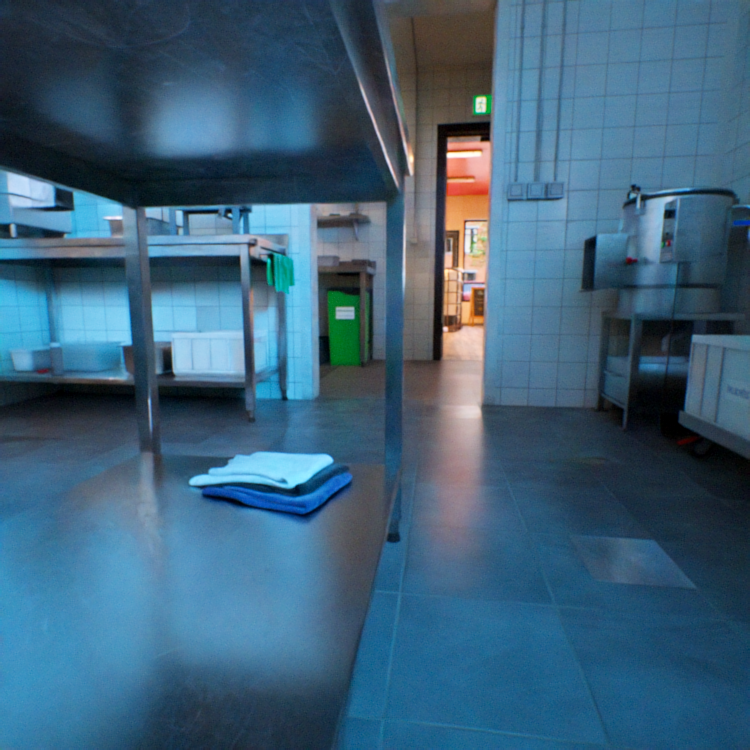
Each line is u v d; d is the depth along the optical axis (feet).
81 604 2.007
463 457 5.937
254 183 3.583
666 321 8.320
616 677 2.468
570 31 7.871
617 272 7.183
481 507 4.500
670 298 6.865
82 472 5.411
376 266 15.508
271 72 1.946
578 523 4.177
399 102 2.328
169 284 9.494
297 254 9.048
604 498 4.706
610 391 7.998
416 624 2.872
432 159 14.786
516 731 2.158
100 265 9.446
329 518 2.802
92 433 7.002
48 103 2.253
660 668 2.529
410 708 2.280
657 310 6.972
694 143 7.861
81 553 2.413
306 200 3.548
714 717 2.231
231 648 1.754
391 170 2.802
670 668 2.529
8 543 2.512
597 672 2.501
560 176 8.215
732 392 5.165
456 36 12.791
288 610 1.969
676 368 7.077
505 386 8.871
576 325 8.537
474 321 37.401
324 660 1.695
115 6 1.510
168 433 7.005
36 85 2.065
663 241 6.619
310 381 9.342
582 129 8.060
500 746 2.086
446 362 15.109
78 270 9.722
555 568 3.474
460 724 2.194
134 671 1.645
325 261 14.755
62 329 9.969
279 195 3.570
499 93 8.120
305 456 3.552
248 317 7.376
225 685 1.585
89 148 2.918
